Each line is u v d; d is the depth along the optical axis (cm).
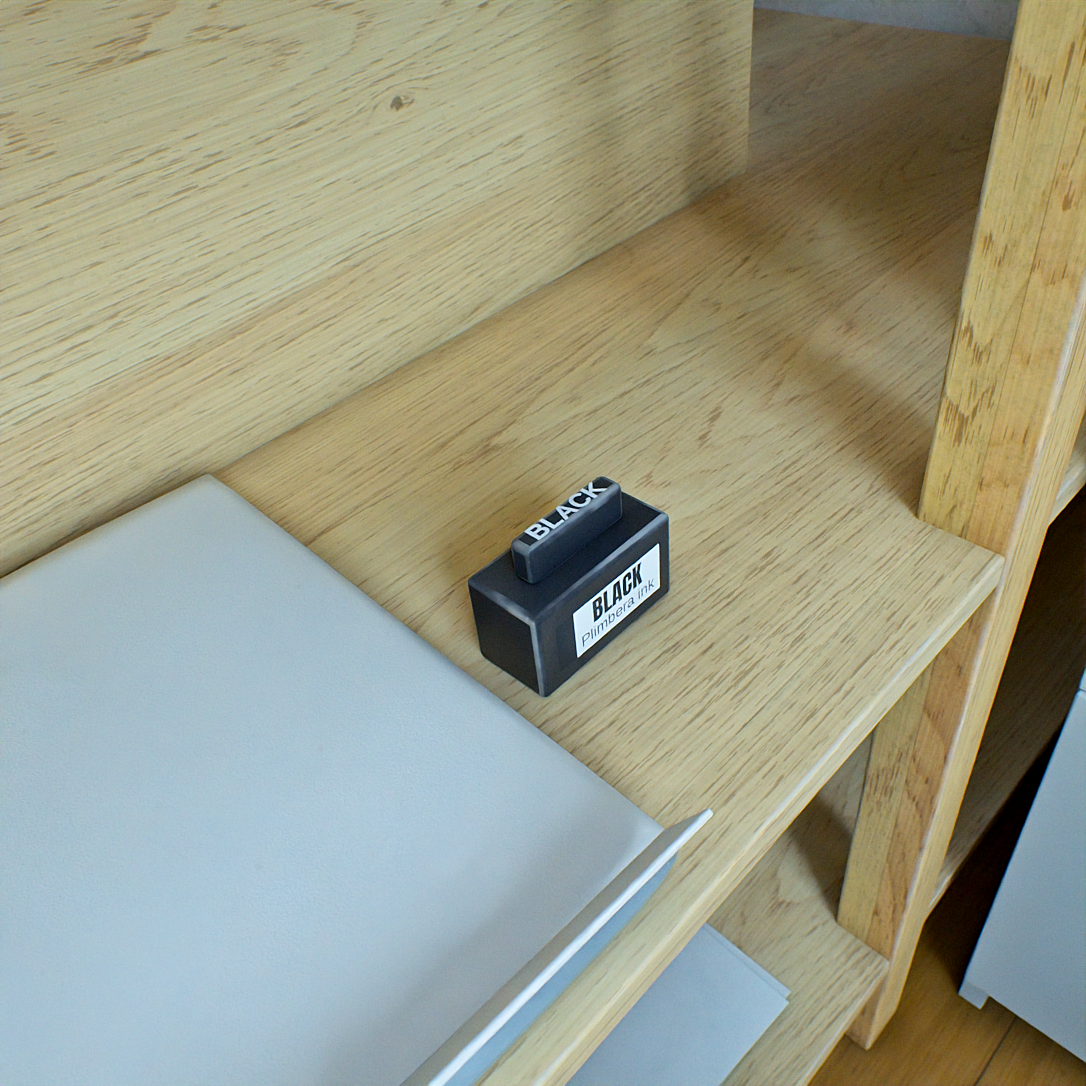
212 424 50.9
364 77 49.0
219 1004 27.2
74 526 47.7
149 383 47.5
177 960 28.3
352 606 39.4
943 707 49.9
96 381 45.5
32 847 31.7
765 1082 61.3
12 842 31.9
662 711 38.0
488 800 31.7
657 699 38.4
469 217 57.6
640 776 35.9
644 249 67.2
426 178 54.2
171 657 37.4
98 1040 26.9
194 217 45.7
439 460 51.3
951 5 97.2
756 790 35.0
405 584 44.5
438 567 45.2
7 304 41.4
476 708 35.0
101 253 43.3
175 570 41.3
